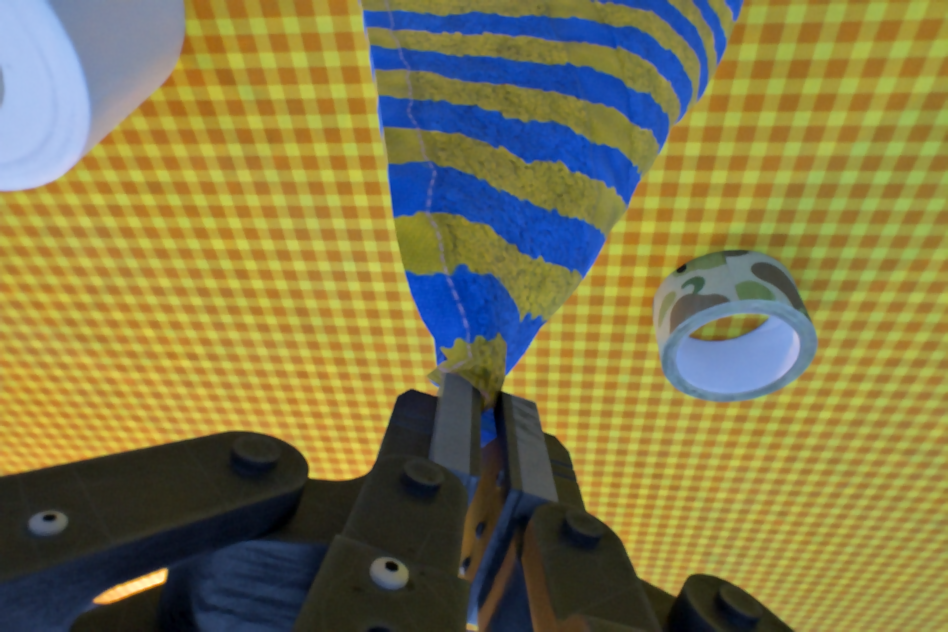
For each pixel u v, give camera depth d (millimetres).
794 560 730
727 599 70
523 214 147
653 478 640
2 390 637
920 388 517
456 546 64
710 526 695
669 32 238
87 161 438
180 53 378
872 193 401
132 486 56
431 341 531
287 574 65
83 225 478
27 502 50
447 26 193
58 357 592
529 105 173
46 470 54
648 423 580
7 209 474
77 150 307
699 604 70
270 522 63
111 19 295
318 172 427
